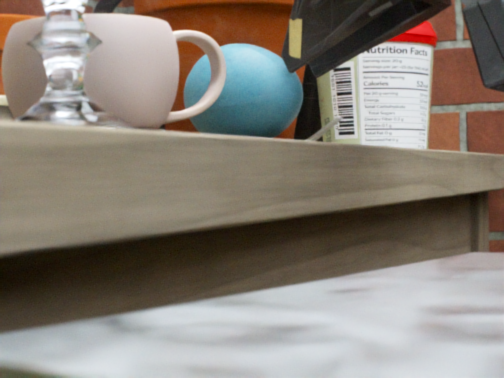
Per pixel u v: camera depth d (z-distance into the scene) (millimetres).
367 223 734
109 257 400
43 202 288
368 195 593
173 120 536
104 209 320
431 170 748
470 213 1109
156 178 352
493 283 358
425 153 731
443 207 976
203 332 265
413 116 886
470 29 507
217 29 657
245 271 526
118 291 406
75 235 304
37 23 485
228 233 507
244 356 227
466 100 1215
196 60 664
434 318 278
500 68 500
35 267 353
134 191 338
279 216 460
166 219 359
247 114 567
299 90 572
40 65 480
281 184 463
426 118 902
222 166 404
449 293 334
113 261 403
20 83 488
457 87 1219
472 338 242
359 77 878
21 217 278
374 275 402
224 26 656
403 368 207
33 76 483
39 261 356
